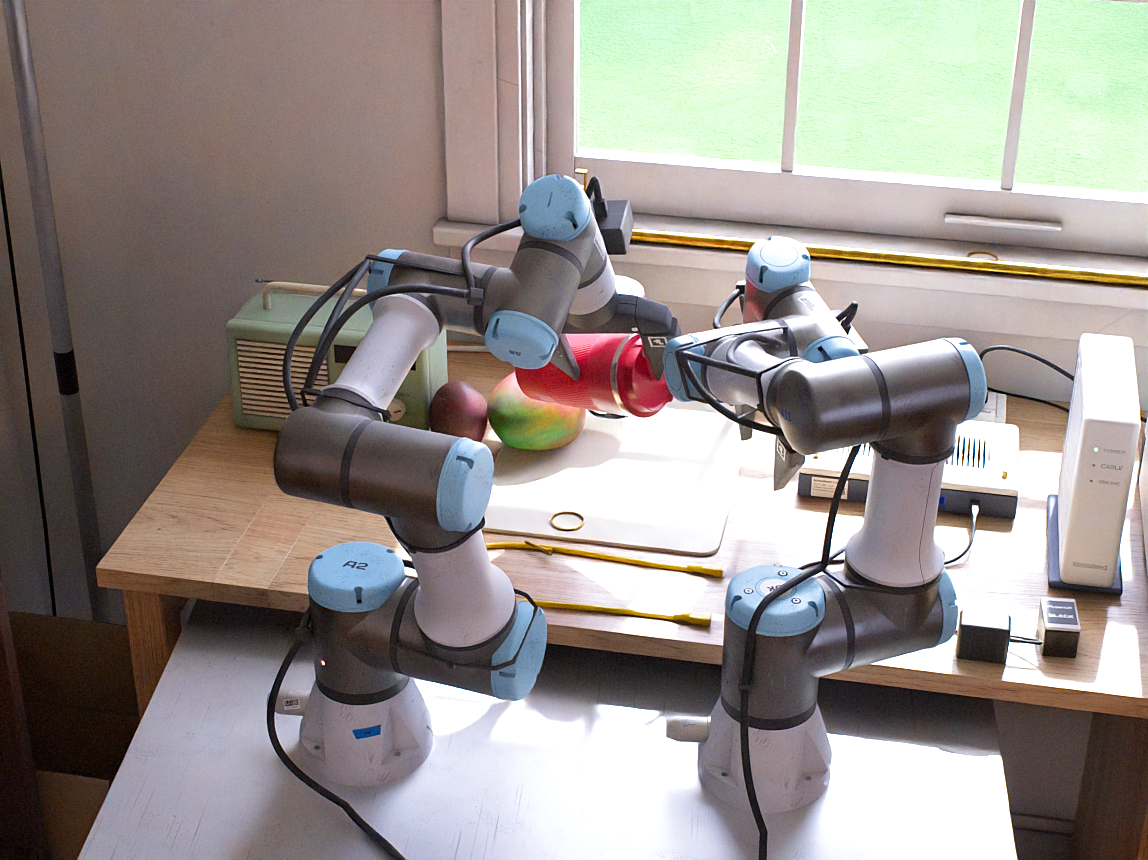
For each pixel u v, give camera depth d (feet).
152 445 8.830
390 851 5.671
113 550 6.738
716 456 7.298
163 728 6.195
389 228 8.043
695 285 7.837
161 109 7.986
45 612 9.451
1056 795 8.767
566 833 5.775
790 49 7.531
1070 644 6.197
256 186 8.072
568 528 6.838
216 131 7.985
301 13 7.655
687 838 5.759
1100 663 6.203
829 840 5.756
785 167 7.772
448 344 8.115
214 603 6.801
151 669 6.873
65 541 9.208
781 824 5.816
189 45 7.820
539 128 7.807
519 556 6.721
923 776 6.013
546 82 7.782
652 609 6.449
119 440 8.854
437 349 7.302
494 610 5.524
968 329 7.690
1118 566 6.620
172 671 6.457
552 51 7.713
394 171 7.910
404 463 5.049
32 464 9.023
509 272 5.564
